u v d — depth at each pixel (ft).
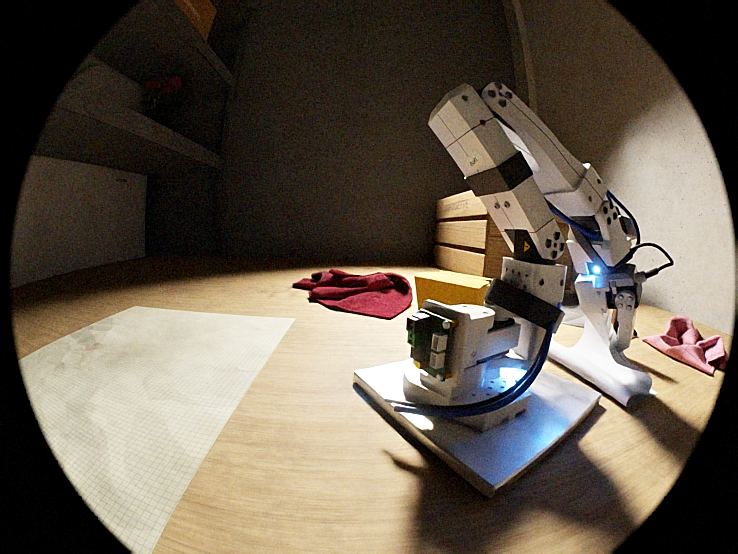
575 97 3.038
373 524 0.379
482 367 0.684
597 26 2.062
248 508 0.379
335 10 3.809
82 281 1.910
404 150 4.353
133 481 0.344
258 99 4.018
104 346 0.853
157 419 0.555
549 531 0.314
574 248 0.825
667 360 0.884
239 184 4.229
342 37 3.932
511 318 0.744
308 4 3.737
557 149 0.609
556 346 1.019
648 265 2.200
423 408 0.594
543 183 0.726
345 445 0.588
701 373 0.672
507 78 4.243
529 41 3.755
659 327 1.369
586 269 0.811
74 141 1.522
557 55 3.149
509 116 0.582
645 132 1.982
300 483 0.462
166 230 4.223
